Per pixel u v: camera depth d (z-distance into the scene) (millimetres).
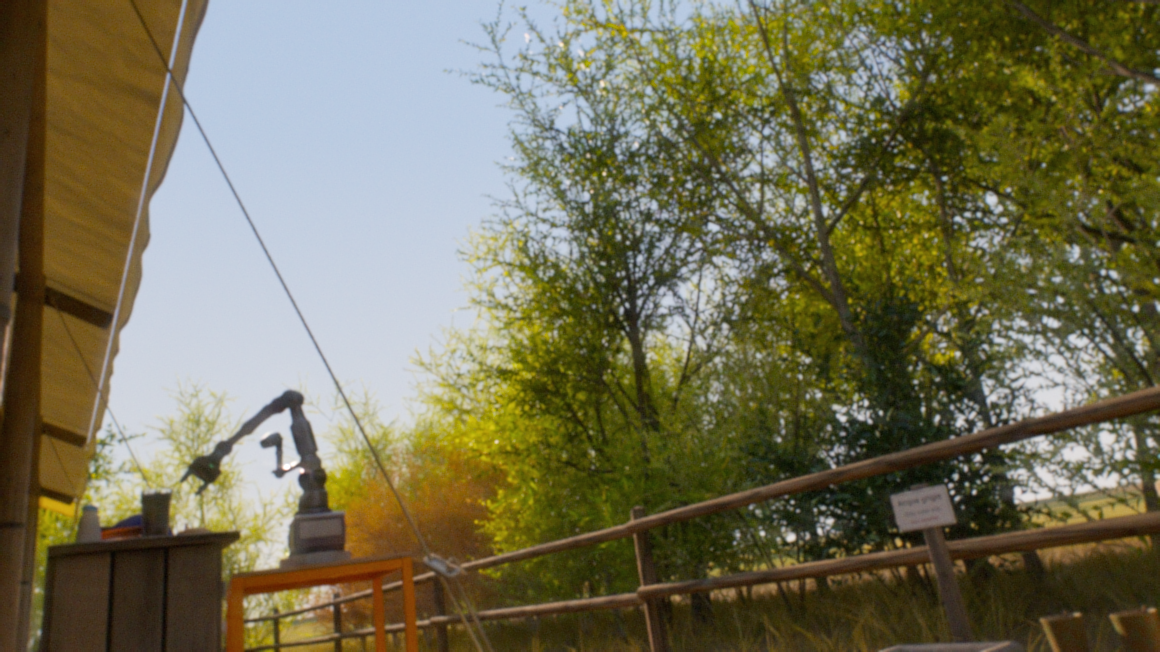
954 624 2386
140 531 2165
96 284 3587
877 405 3683
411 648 2404
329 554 2544
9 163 1418
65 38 2272
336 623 8095
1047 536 2315
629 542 5285
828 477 2987
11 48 1483
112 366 3788
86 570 1983
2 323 1338
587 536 4301
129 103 2457
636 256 6005
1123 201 3219
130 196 2897
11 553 3167
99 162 2761
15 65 1480
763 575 3223
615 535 4086
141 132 2568
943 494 2434
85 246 3309
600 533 4202
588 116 7162
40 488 7522
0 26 1482
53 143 2724
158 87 2367
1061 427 2313
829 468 3951
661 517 3791
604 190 5631
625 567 5427
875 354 4231
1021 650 2168
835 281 5618
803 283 6262
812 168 5951
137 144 2629
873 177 5431
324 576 2373
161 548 2094
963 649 2288
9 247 1383
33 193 2760
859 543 3996
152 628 2019
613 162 7146
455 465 9507
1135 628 1681
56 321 4070
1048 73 3997
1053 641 1818
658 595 3779
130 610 2006
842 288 5597
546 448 6421
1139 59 4131
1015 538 2394
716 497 5292
